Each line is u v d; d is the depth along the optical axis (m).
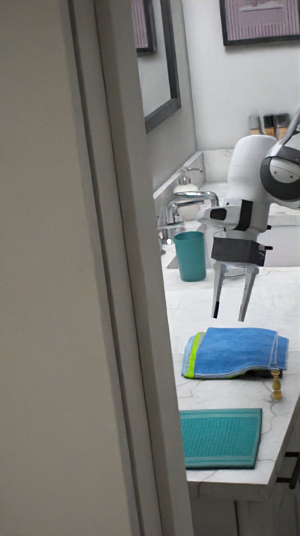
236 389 1.929
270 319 2.229
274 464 1.657
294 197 1.868
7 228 0.697
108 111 0.749
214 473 1.652
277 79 3.257
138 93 0.816
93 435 0.741
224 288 2.443
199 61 3.309
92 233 0.700
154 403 0.817
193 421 1.817
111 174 0.755
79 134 0.682
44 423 0.741
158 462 0.834
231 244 1.965
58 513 0.763
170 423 0.841
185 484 0.923
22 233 0.697
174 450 0.851
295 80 3.243
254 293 2.389
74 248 0.697
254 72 3.271
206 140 3.387
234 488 1.622
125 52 0.751
